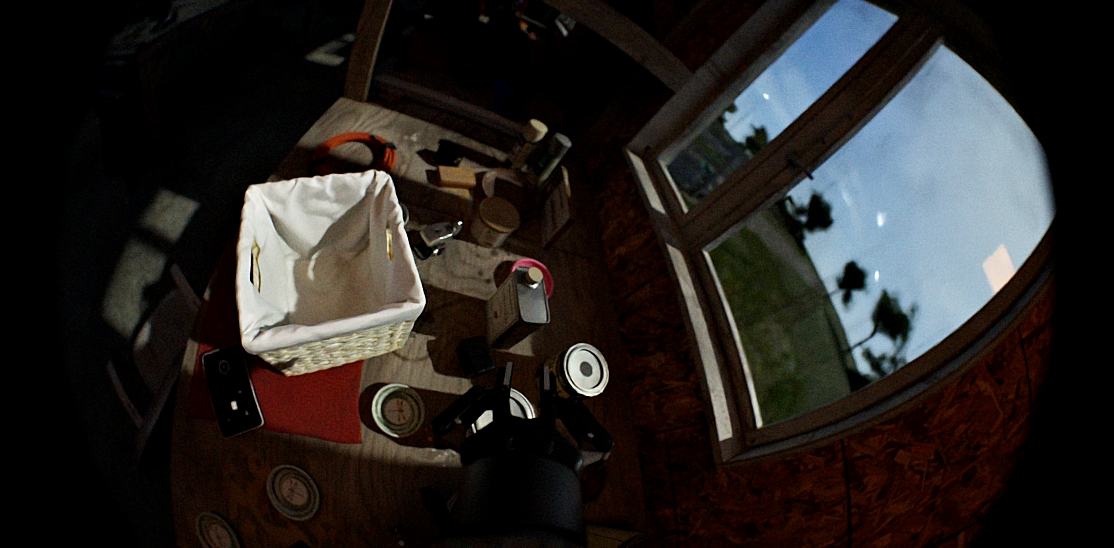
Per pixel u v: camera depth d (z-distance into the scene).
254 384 0.292
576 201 1.088
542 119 1.346
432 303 0.582
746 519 0.351
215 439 0.191
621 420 0.679
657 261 0.792
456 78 1.142
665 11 0.760
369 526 0.287
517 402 0.448
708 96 0.842
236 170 1.111
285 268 0.387
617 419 0.673
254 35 1.269
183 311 0.462
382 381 0.444
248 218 0.252
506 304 0.549
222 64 1.144
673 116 0.924
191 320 0.483
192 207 0.813
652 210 0.836
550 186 0.912
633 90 1.041
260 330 0.224
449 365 0.534
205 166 0.931
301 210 0.355
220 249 0.910
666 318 0.716
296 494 0.241
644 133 0.991
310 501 0.249
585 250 0.958
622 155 1.054
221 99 1.105
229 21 1.261
